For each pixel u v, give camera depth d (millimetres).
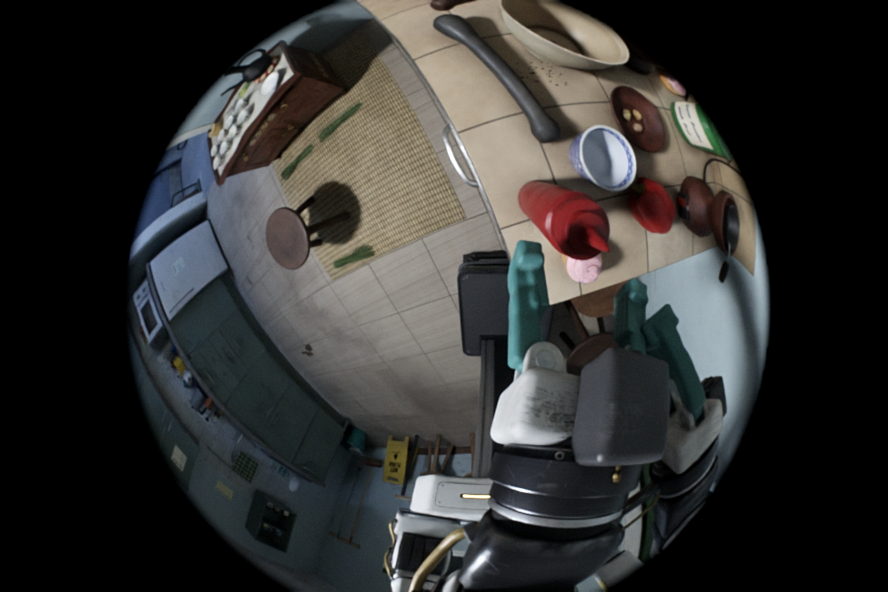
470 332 1030
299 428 1643
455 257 1112
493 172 274
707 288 302
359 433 2349
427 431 2126
